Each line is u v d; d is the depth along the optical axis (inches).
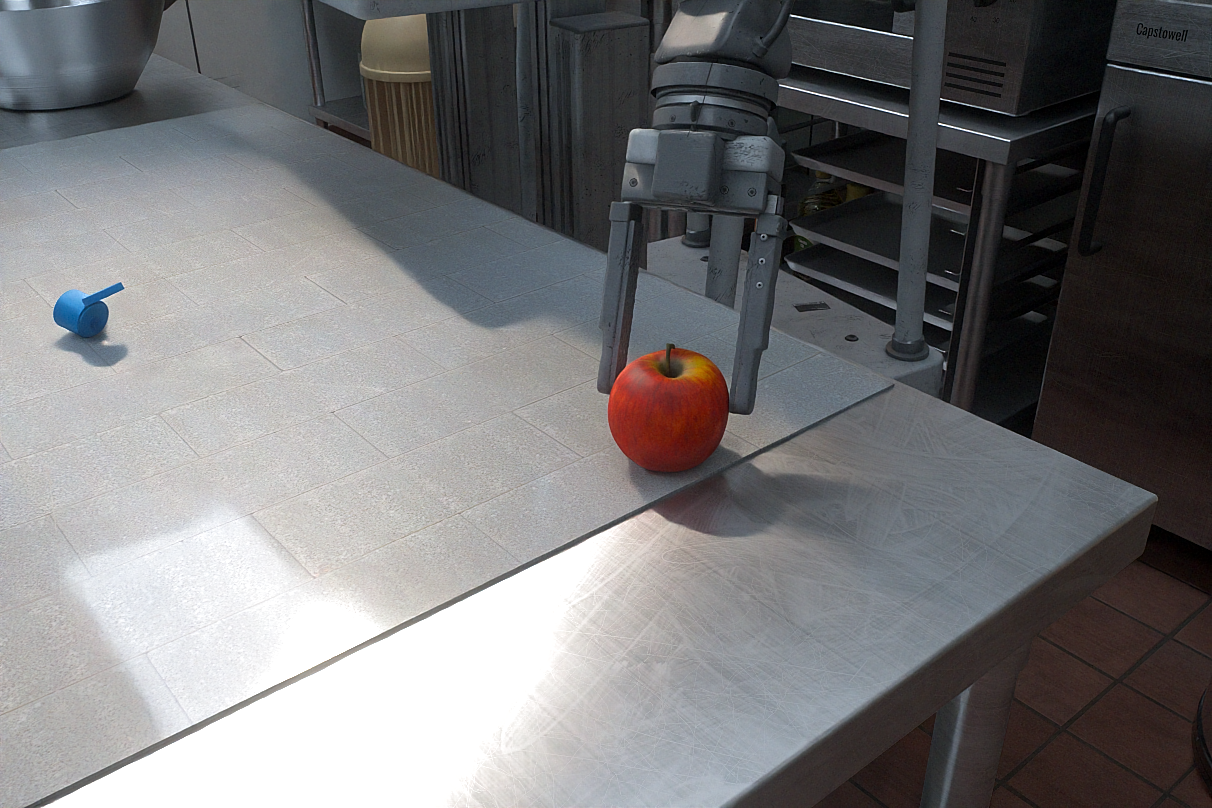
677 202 23.52
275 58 153.63
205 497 24.12
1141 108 67.53
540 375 28.85
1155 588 77.00
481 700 18.86
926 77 46.95
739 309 58.89
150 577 21.72
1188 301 69.02
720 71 23.36
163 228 38.56
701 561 22.12
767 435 26.13
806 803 18.52
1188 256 68.15
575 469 24.94
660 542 22.68
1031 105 70.28
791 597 21.13
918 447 25.76
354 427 26.65
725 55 23.46
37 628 20.45
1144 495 23.96
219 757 17.82
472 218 39.11
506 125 51.53
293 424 26.80
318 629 20.35
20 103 52.15
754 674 19.34
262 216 39.51
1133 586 77.21
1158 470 74.13
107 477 24.85
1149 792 61.71
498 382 28.54
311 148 46.67
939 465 25.08
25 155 46.22
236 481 24.65
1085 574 22.85
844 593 21.21
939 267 85.89
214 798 17.11
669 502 23.92
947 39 71.50
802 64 81.22
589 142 42.26
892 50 74.93
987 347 87.12
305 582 21.54
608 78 41.55
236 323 31.79
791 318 57.86
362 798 17.08
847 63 78.11
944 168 88.05
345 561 22.10
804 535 22.84
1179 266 68.77
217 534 22.94
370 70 110.67
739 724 18.33
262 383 28.63
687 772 17.46
